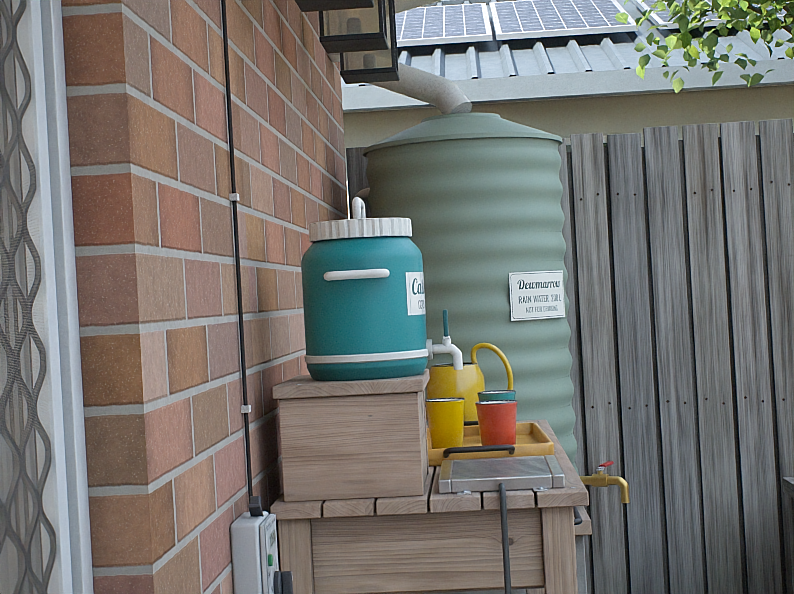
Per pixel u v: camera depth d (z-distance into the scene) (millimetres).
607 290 3909
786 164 3881
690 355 3894
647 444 3902
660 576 3900
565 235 3915
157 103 1557
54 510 1339
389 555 2094
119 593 1417
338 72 3881
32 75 1340
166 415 1516
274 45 2569
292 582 1909
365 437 2095
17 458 1246
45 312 1340
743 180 3884
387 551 2094
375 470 2094
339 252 2135
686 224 3910
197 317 1715
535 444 2434
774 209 3883
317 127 3244
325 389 2088
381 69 2975
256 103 2305
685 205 3910
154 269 1497
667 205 3894
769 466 3882
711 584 3893
